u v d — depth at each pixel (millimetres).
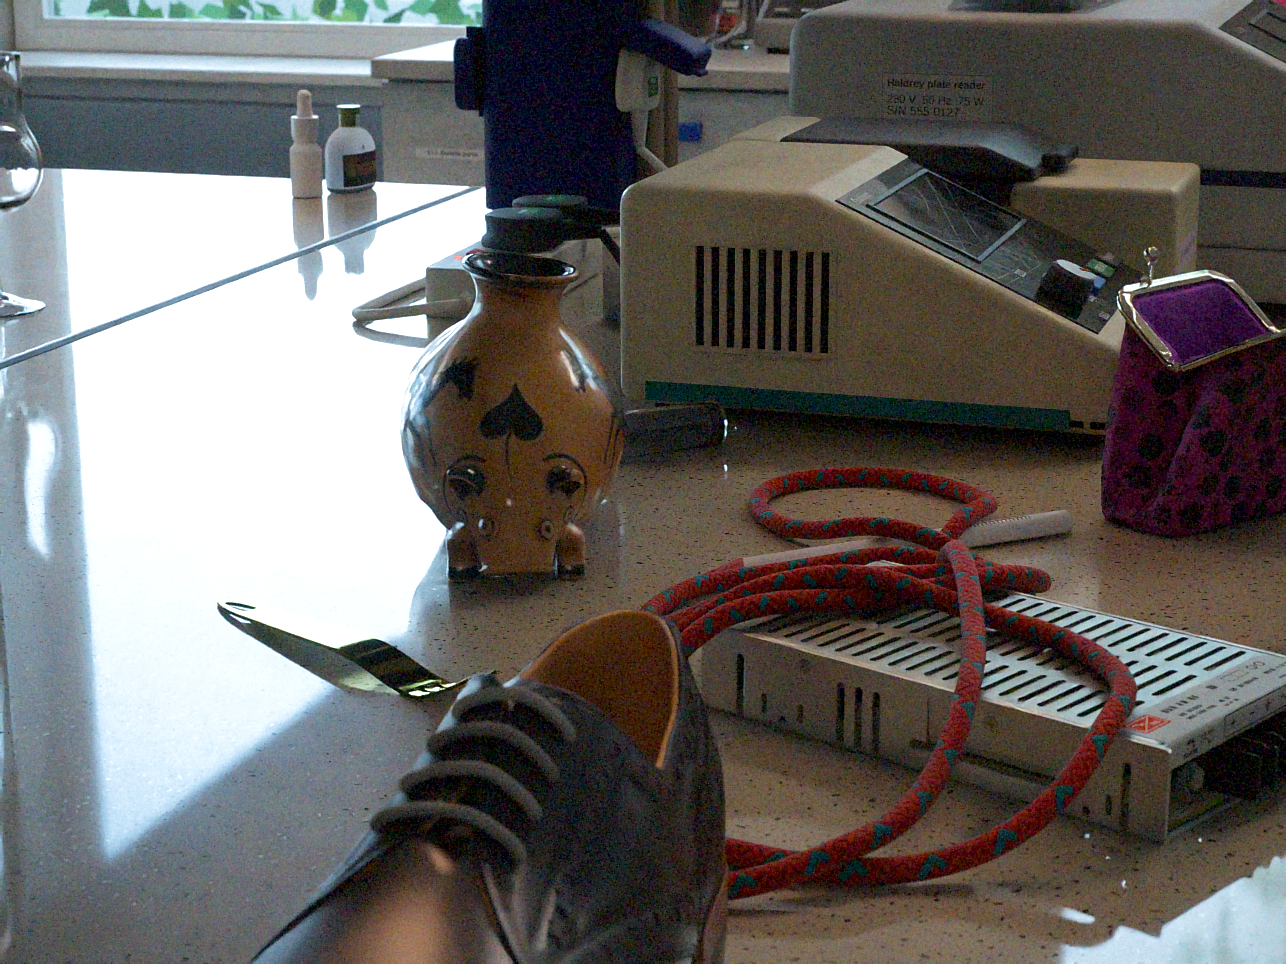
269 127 3959
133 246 1754
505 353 994
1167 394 1058
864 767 794
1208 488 1036
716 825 624
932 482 1108
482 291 1004
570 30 1830
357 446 1198
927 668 795
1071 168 1394
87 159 4076
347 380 1337
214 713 843
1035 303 1177
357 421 1247
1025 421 1182
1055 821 750
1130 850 729
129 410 1272
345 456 1179
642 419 1165
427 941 502
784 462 1165
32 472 1153
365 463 1166
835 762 798
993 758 771
